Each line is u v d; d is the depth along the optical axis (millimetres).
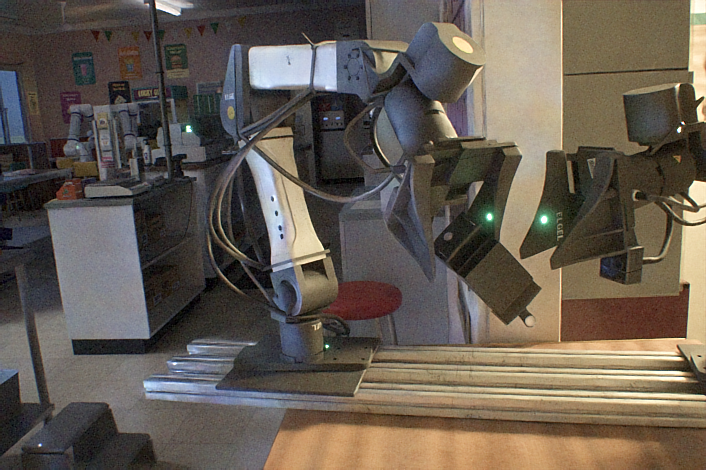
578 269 1115
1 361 3519
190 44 10976
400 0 2270
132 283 3420
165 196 4322
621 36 1024
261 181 870
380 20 2292
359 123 10961
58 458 2056
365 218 2457
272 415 2725
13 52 10733
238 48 815
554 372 837
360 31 10642
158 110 11241
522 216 980
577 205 666
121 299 3448
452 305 2141
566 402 754
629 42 1025
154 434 2614
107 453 2236
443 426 774
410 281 2493
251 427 2631
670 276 1100
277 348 939
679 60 1022
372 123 707
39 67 11339
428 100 640
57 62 11285
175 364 950
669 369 855
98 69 11237
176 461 2398
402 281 2496
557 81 932
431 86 612
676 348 954
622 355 878
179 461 2397
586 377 813
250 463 2358
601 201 611
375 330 2552
